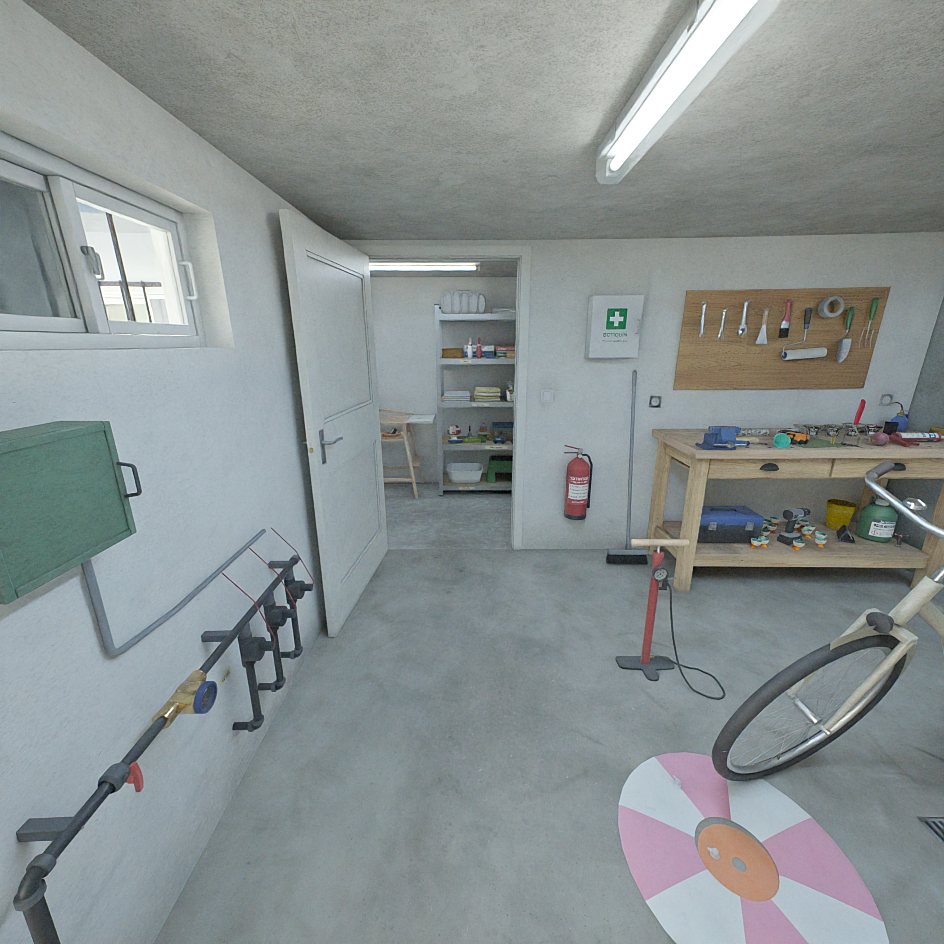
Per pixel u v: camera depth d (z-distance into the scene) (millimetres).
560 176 1613
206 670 1171
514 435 2987
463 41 898
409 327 4239
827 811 1440
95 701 950
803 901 1210
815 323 2721
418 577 2804
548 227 2327
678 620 2377
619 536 3154
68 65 905
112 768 895
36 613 824
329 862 1295
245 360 1549
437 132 1275
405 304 4180
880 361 2808
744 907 1195
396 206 1962
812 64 995
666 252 2626
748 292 2669
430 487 4527
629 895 1220
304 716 1780
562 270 2652
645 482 3037
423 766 1571
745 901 1208
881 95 1131
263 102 1127
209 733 1349
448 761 1588
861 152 1466
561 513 3104
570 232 2438
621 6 812
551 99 1107
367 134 1289
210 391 1345
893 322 2742
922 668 2058
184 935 1152
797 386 2829
